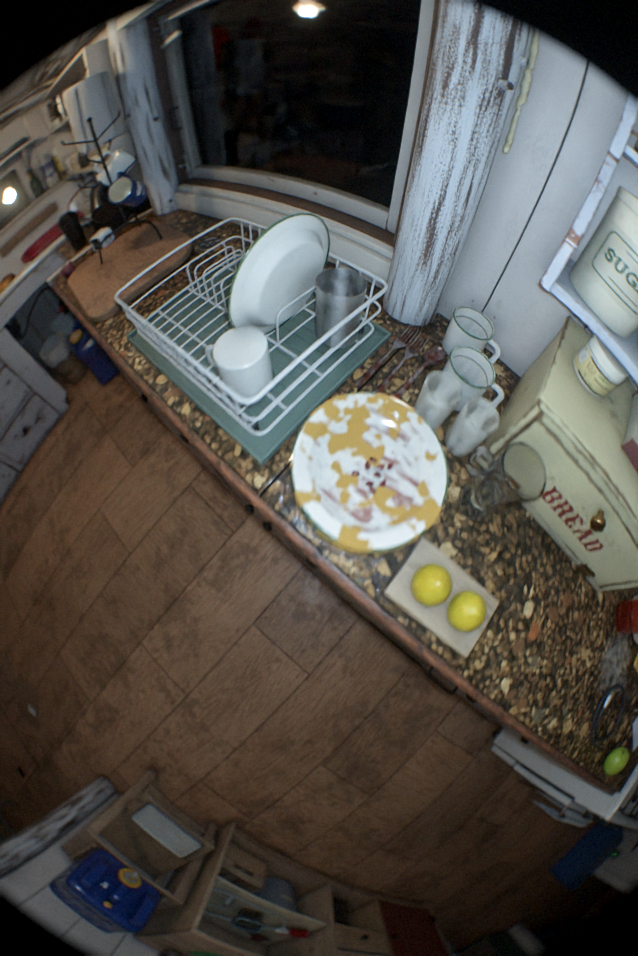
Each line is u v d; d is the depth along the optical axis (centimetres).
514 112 13.5
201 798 99.3
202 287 59.9
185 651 121.6
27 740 94.7
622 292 18.4
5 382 102.7
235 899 50.2
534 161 19.3
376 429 45.9
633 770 26.3
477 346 49.1
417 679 119.4
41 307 131.6
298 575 132.3
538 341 45.6
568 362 31.9
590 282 22.0
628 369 23.5
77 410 155.5
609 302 21.0
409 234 39.3
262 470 48.0
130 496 140.8
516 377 54.6
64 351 135.3
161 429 151.0
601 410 30.0
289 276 39.4
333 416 44.6
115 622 123.4
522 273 37.8
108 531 135.6
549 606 41.9
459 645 39.7
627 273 16.1
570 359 32.1
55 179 67.7
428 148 23.8
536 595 42.6
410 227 38.1
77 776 93.5
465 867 78.8
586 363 28.8
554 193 21.6
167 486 142.5
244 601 128.7
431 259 41.6
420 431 44.1
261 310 41.0
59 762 94.5
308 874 78.6
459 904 62.8
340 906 64.2
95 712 108.7
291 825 96.4
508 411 46.3
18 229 72.6
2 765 80.5
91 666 116.0
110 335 57.0
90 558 131.4
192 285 55.0
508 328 49.0
